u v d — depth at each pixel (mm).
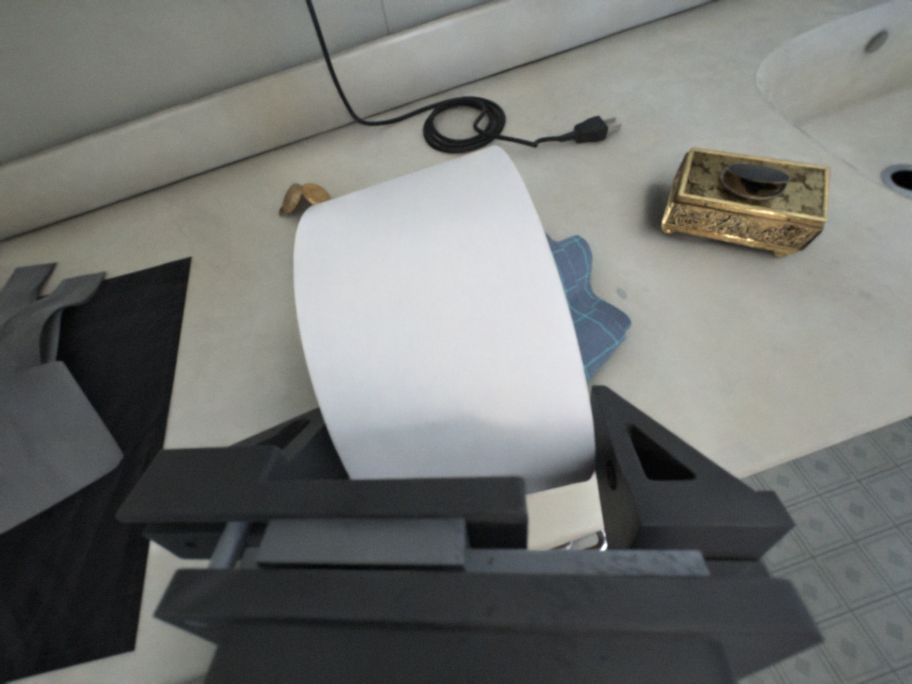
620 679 53
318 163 461
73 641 255
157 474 87
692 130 396
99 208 483
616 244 343
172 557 272
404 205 115
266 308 367
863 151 523
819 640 52
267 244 408
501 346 98
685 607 55
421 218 110
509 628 58
